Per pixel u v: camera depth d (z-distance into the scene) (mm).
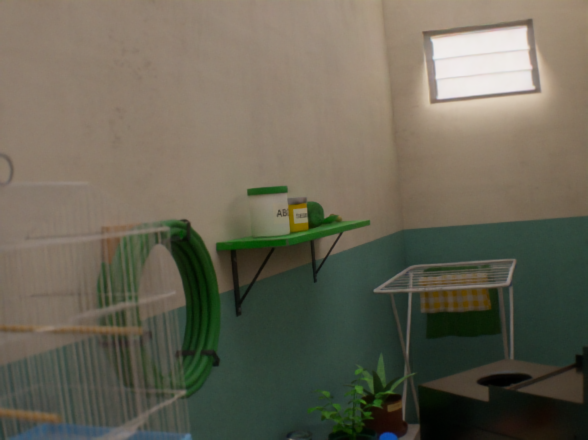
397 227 3694
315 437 2247
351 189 2882
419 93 3787
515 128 3624
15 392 962
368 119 3264
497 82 3700
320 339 2367
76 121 1203
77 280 1173
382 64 3676
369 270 3064
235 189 1816
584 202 3517
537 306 3615
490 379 1968
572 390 1635
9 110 1039
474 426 1752
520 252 3638
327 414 1907
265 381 1899
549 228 3583
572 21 3496
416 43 3781
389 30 3827
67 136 1176
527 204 3618
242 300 1762
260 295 1916
